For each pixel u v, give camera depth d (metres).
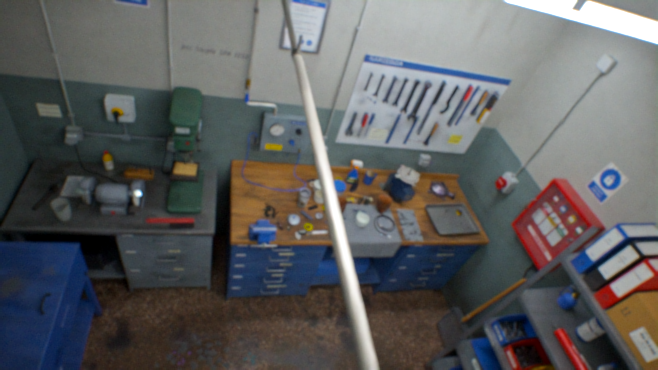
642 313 1.527
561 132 2.409
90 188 2.185
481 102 2.708
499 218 2.909
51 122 2.278
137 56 2.076
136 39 2.007
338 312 3.163
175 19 1.967
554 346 1.933
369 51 2.305
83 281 2.209
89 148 2.469
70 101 2.200
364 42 2.255
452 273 3.285
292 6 2.021
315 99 2.498
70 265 1.998
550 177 2.476
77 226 2.191
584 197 2.233
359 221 2.642
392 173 2.895
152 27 1.976
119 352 2.530
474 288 3.143
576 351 1.876
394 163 3.096
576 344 1.976
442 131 2.901
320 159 0.604
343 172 3.045
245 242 2.370
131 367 2.486
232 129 2.562
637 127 1.955
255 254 2.533
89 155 2.510
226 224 3.306
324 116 2.616
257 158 2.796
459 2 2.167
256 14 1.970
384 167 3.111
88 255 2.550
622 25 0.592
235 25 2.047
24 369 1.618
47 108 2.204
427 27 2.251
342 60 2.319
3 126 2.130
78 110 2.252
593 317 2.135
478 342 2.559
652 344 1.479
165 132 2.484
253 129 2.593
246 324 2.894
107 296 2.769
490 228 2.999
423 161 3.050
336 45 2.238
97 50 2.011
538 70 2.608
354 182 2.863
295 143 2.672
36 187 2.300
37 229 2.112
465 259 3.129
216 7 1.960
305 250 2.602
